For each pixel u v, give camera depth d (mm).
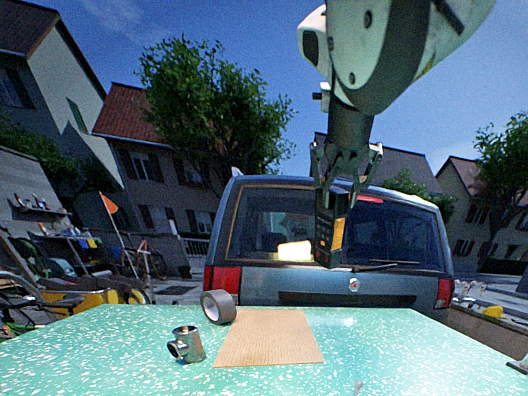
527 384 500
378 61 160
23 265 3198
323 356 548
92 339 534
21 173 3946
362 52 159
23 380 379
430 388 455
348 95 191
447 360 582
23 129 11065
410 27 145
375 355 576
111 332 578
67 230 4461
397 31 147
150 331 603
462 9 161
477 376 516
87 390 368
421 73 187
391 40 150
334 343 626
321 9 248
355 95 186
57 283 2130
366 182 394
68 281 2339
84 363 439
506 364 582
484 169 16109
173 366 454
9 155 3780
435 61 187
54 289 2240
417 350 627
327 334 685
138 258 4248
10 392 350
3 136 9707
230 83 10578
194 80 8803
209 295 621
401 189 14790
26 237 3960
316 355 541
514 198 18325
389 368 518
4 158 3705
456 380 492
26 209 3860
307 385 430
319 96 283
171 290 4419
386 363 540
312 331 699
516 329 2066
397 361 554
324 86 314
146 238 5305
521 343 2052
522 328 2014
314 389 420
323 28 233
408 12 140
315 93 281
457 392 449
